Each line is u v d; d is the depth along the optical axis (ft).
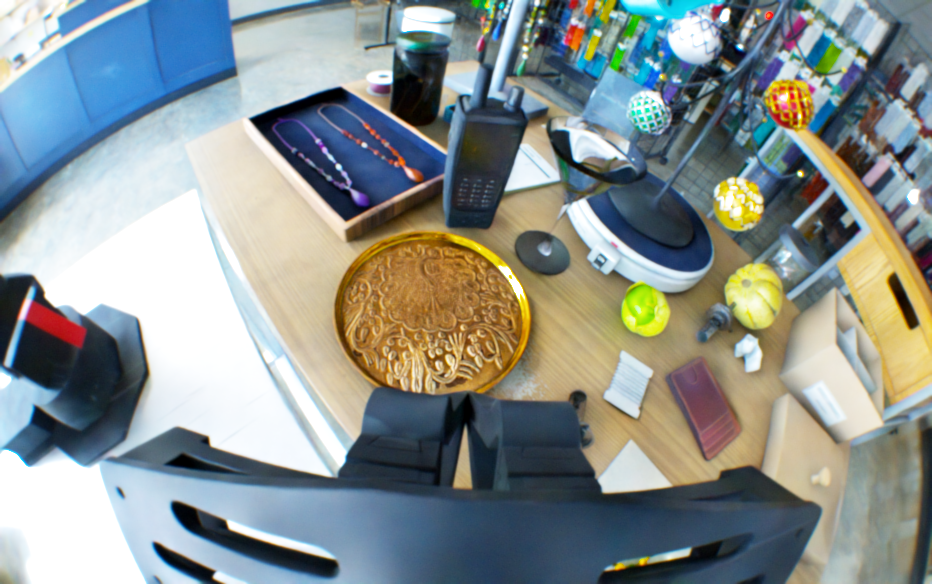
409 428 0.251
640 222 1.418
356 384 0.956
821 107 3.651
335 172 1.390
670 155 8.191
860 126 3.342
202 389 0.940
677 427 1.102
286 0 9.622
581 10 6.254
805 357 1.234
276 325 0.986
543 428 0.260
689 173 7.906
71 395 0.570
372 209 1.221
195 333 1.031
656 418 1.106
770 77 3.996
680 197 1.698
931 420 6.184
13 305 0.357
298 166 1.368
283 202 1.255
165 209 1.271
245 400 0.972
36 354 0.464
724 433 1.107
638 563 0.795
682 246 1.442
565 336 1.208
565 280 1.349
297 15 9.906
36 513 0.366
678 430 1.096
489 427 0.307
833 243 8.755
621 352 1.224
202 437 0.189
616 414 1.084
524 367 1.108
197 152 1.318
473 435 0.413
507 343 1.129
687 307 1.442
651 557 0.823
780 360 1.429
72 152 3.675
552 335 1.198
